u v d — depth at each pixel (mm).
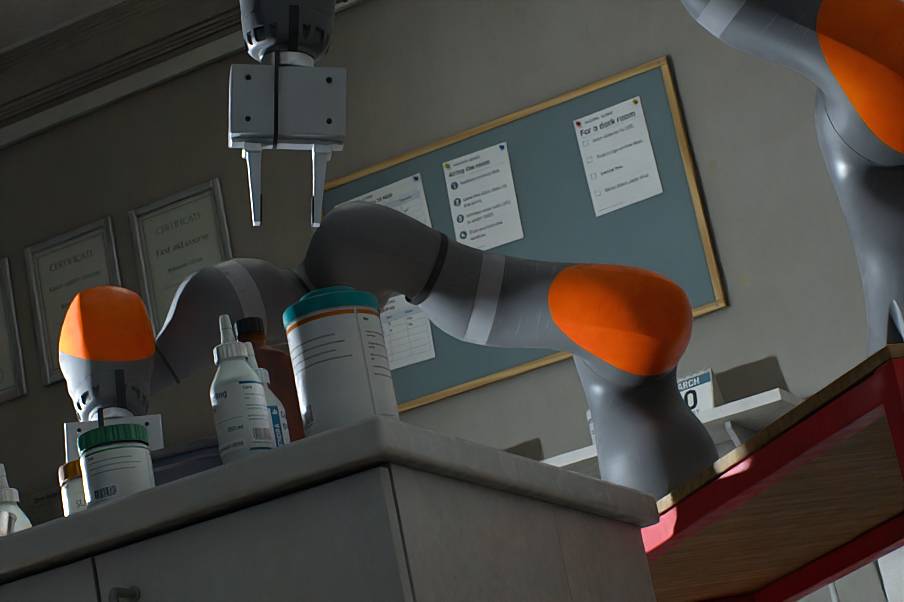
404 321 4891
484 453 2438
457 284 3408
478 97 4922
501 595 2417
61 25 5339
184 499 2330
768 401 4281
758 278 4563
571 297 3395
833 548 3385
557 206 4779
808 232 4533
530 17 4900
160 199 5238
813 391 4470
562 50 4851
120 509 2362
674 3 4753
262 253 5098
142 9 5279
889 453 2817
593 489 2678
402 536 2262
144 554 2370
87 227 5316
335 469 2270
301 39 2632
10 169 5460
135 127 5316
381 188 4976
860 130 2706
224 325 2409
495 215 4837
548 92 4848
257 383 2380
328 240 3385
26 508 5226
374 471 2266
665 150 4691
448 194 4898
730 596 3623
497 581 2419
